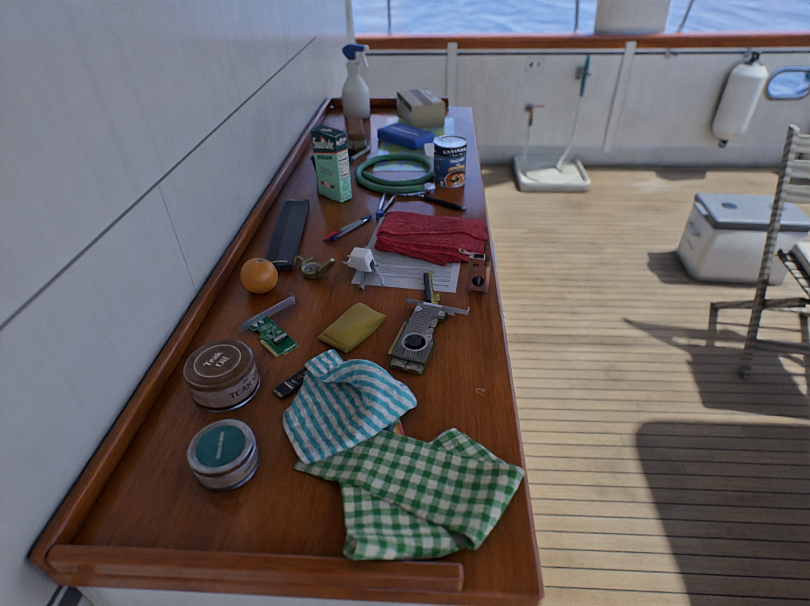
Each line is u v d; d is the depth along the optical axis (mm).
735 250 2345
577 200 3194
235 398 721
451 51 3217
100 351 647
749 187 3309
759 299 1880
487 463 638
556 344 2122
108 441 647
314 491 624
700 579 1360
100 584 559
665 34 3095
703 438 1727
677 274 2520
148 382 730
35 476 545
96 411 642
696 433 1744
